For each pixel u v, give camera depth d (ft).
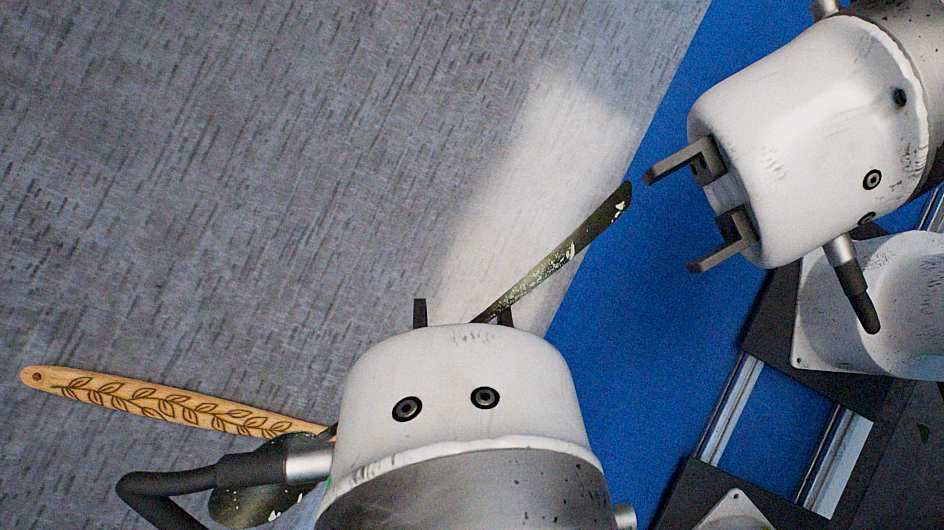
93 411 1.014
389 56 1.122
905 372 1.203
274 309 1.093
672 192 1.344
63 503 1.011
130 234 1.010
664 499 1.405
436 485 0.302
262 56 1.053
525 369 0.447
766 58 0.525
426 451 0.319
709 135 0.535
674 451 1.403
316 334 1.121
